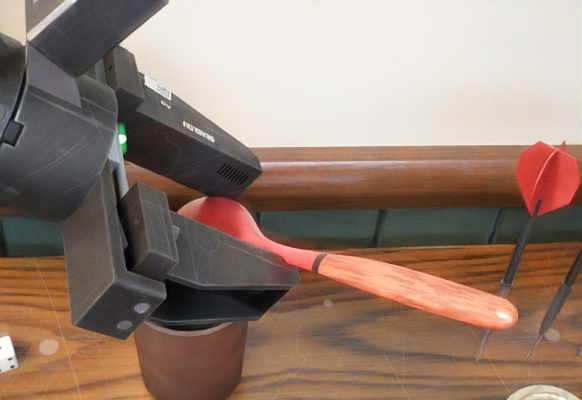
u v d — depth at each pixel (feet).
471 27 1.671
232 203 1.212
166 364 1.519
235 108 1.760
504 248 2.033
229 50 1.655
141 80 1.142
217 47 1.647
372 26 1.647
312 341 1.790
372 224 2.060
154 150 1.169
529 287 1.946
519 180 1.422
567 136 1.913
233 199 1.278
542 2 1.643
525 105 1.833
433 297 0.946
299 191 1.863
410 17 1.641
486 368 1.768
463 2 1.627
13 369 1.682
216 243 1.018
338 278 1.032
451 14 1.644
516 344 1.820
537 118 1.864
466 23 1.663
